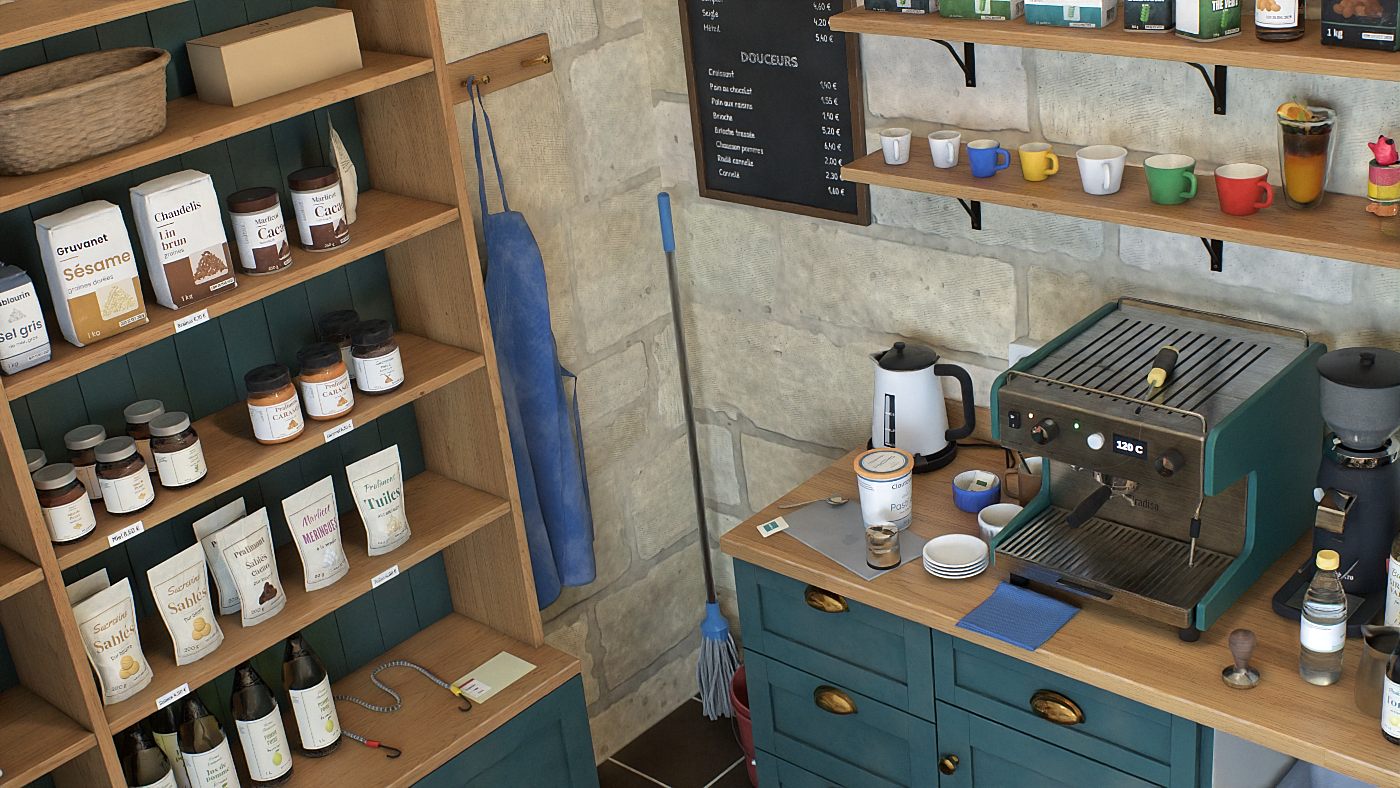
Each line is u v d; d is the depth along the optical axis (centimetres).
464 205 299.0
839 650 308.2
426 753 308.9
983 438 337.9
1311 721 245.0
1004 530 287.5
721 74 349.6
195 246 263.9
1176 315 293.2
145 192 257.5
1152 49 257.0
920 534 307.0
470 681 328.9
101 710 265.1
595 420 377.2
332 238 283.3
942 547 296.6
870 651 302.5
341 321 301.1
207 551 289.7
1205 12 252.2
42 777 288.7
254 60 270.8
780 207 351.4
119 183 276.2
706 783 391.3
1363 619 261.9
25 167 243.8
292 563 309.9
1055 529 293.6
